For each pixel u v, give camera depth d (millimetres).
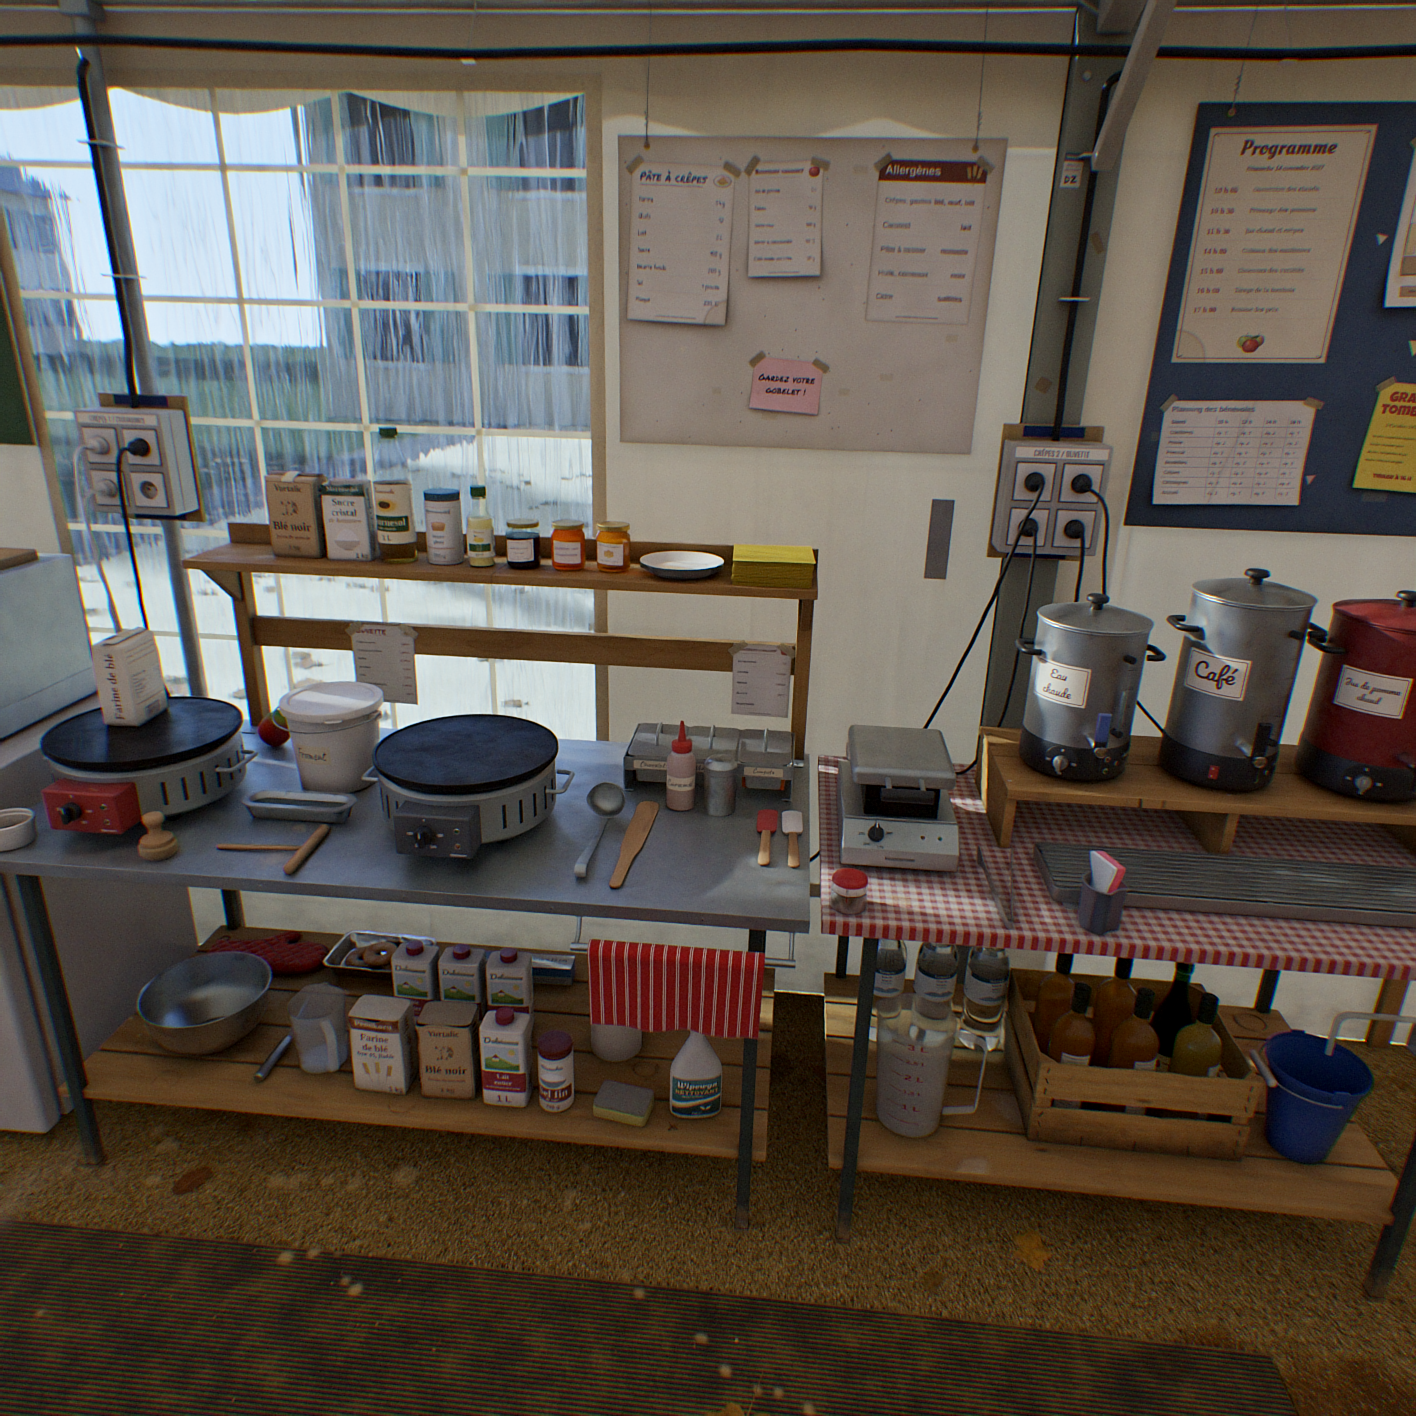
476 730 2002
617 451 2242
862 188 1988
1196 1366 1744
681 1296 1842
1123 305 2028
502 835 1828
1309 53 1748
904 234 2007
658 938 2682
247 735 2329
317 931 2781
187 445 2246
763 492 2241
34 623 2093
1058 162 1933
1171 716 1906
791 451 2203
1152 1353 1764
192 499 2275
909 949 2608
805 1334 1781
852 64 1935
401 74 2014
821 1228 1987
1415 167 1885
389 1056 1991
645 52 1847
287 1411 1635
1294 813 1811
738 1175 1924
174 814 1902
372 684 2322
